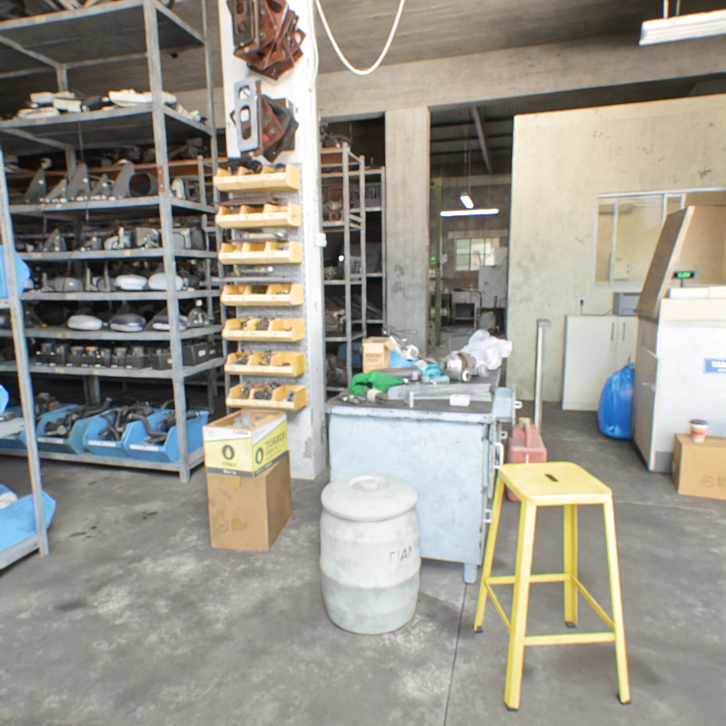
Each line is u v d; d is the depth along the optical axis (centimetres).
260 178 294.9
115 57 369.7
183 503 308.2
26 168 884.8
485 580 187.4
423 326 671.1
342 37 558.6
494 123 1105.4
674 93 954.5
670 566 234.9
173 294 319.2
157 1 299.1
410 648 185.0
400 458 221.5
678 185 485.8
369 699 163.1
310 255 325.6
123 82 676.9
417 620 199.9
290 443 341.9
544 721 154.5
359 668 176.0
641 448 341.8
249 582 226.7
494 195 1399.2
